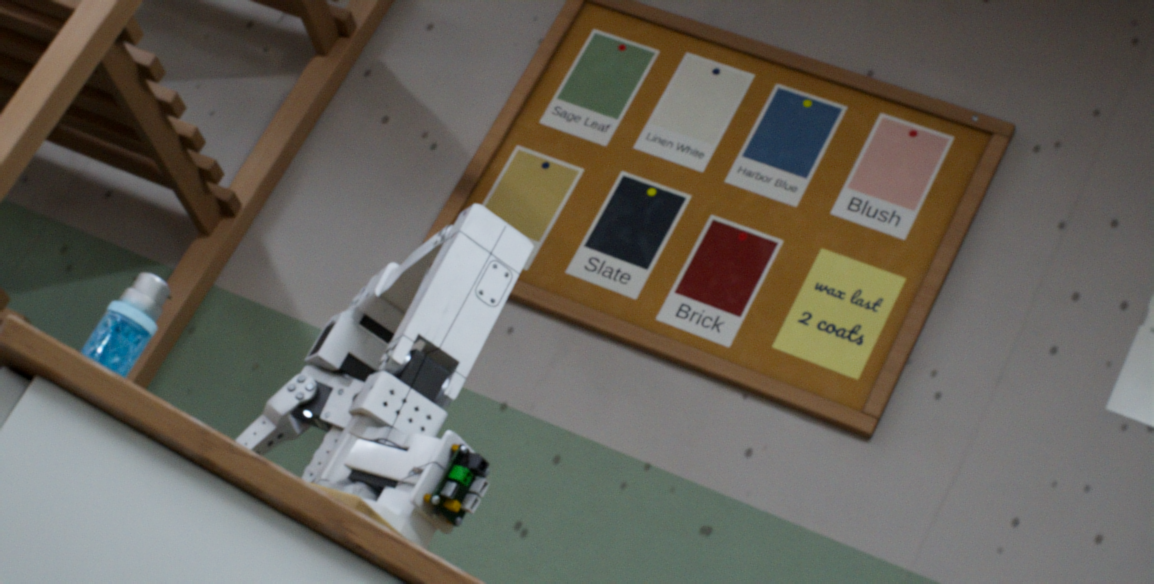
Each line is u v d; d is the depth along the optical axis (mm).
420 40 2661
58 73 2084
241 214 2520
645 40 2596
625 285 2423
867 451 2283
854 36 2564
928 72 2521
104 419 1071
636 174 2498
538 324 2425
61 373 1063
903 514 2240
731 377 2333
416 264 1396
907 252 2389
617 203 2481
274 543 1072
